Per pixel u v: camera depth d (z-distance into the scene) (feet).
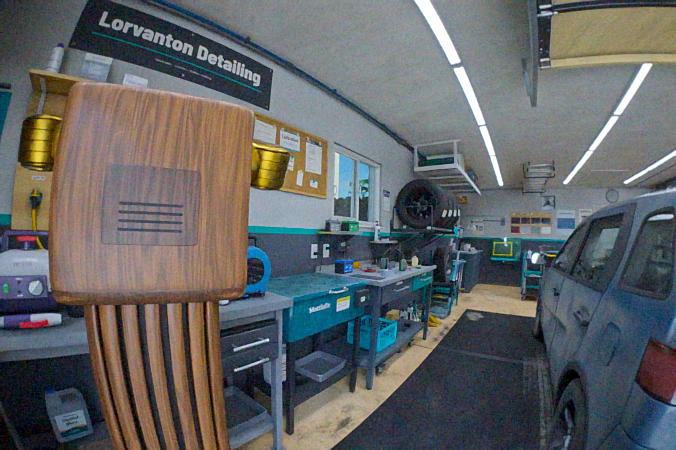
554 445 2.503
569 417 2.457
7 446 1.554
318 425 4.571
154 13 3.539
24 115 2.303
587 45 2.663
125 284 1.097
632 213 2.246
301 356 6.832
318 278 5.985
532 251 15.669
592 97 4.823
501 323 10.161
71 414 2.400
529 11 2.363
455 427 4.173
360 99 7.728
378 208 10.002
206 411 1.345
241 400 4.363
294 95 6.408
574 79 4.434
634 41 1.987
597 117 5.678
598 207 13.825
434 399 5.282
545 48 3.168
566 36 2.685
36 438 1.988
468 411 4.625
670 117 3.770
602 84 4.130
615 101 4.518
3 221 2.221
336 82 6.802
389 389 5.914
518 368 6.101
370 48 5.182
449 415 4.599
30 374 2.335
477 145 10.571
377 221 9.239
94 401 3.044
